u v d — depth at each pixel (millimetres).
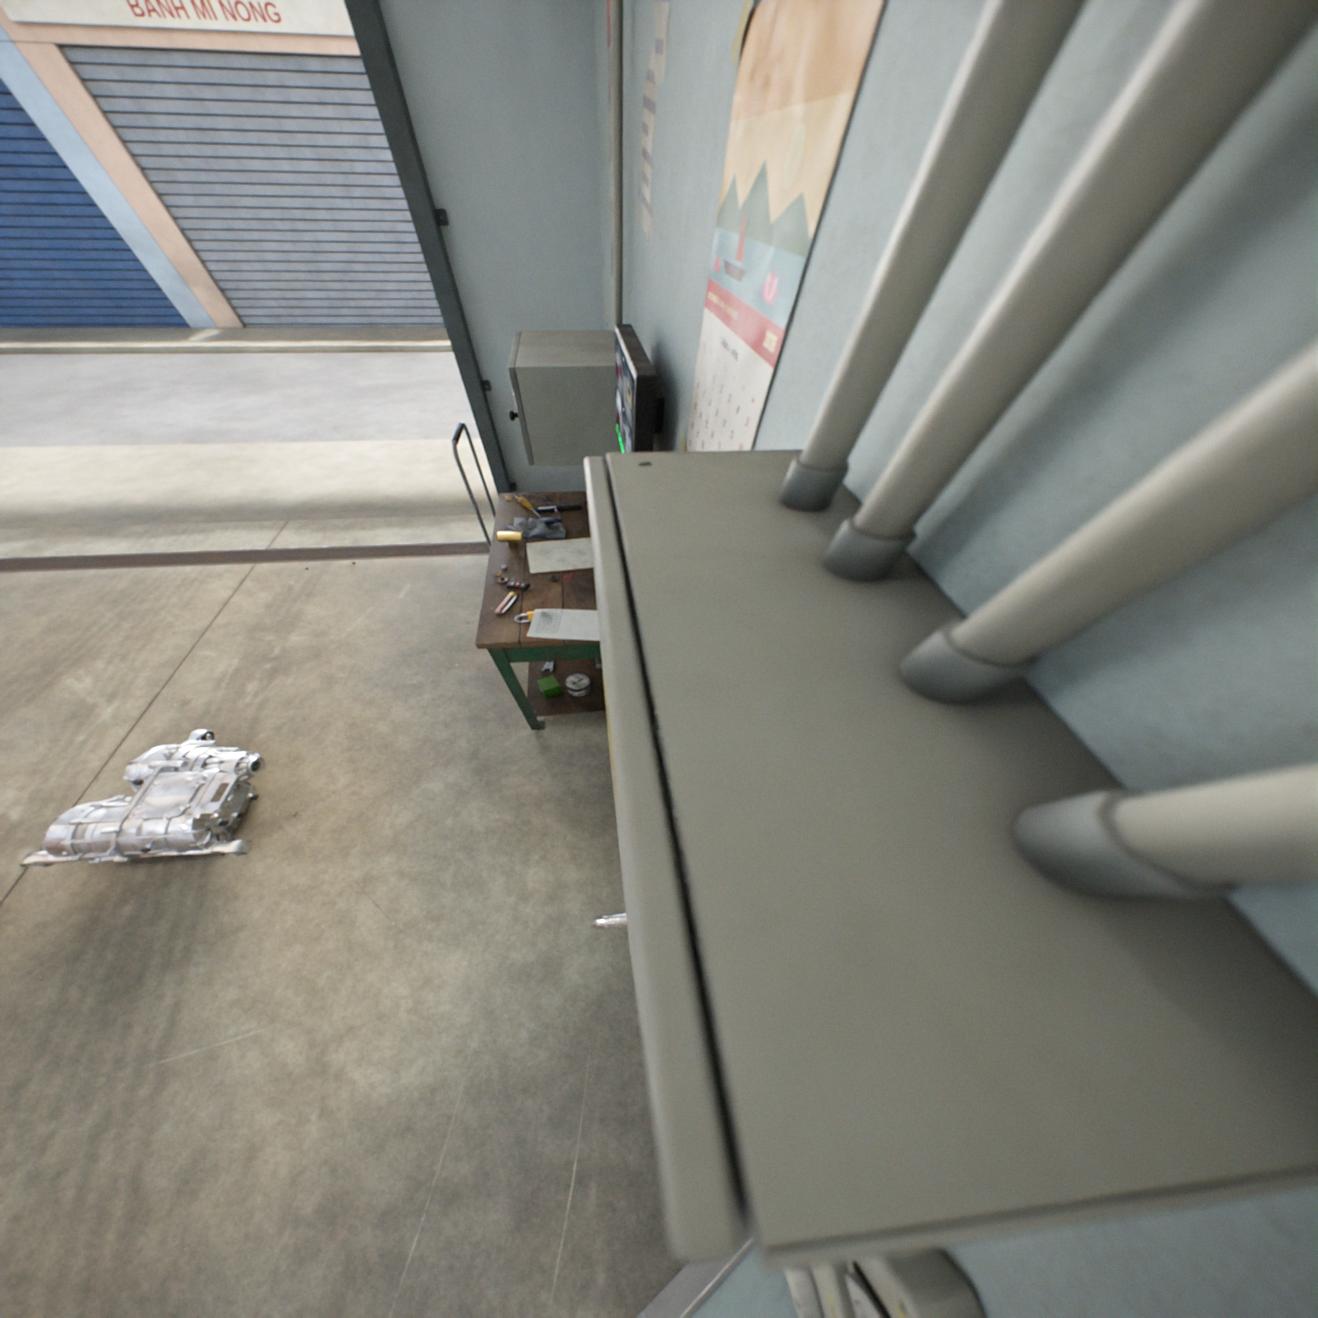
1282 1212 122
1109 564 108
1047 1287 198
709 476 297
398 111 1445
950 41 187
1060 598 121
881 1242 85
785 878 128
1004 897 126
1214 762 127
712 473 301
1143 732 143
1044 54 124
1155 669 139
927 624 202
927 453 164
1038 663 175
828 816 141
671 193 658
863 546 204
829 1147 93
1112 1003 110
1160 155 96
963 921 122
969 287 190
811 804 144
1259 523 92
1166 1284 152
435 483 3500
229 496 3314
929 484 173
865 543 203
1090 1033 106
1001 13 121
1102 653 153
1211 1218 138
